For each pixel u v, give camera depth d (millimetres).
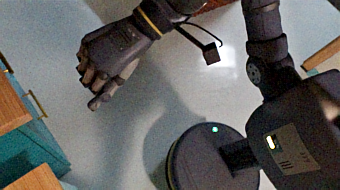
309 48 2282
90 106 328
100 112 1436
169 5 320
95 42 317
